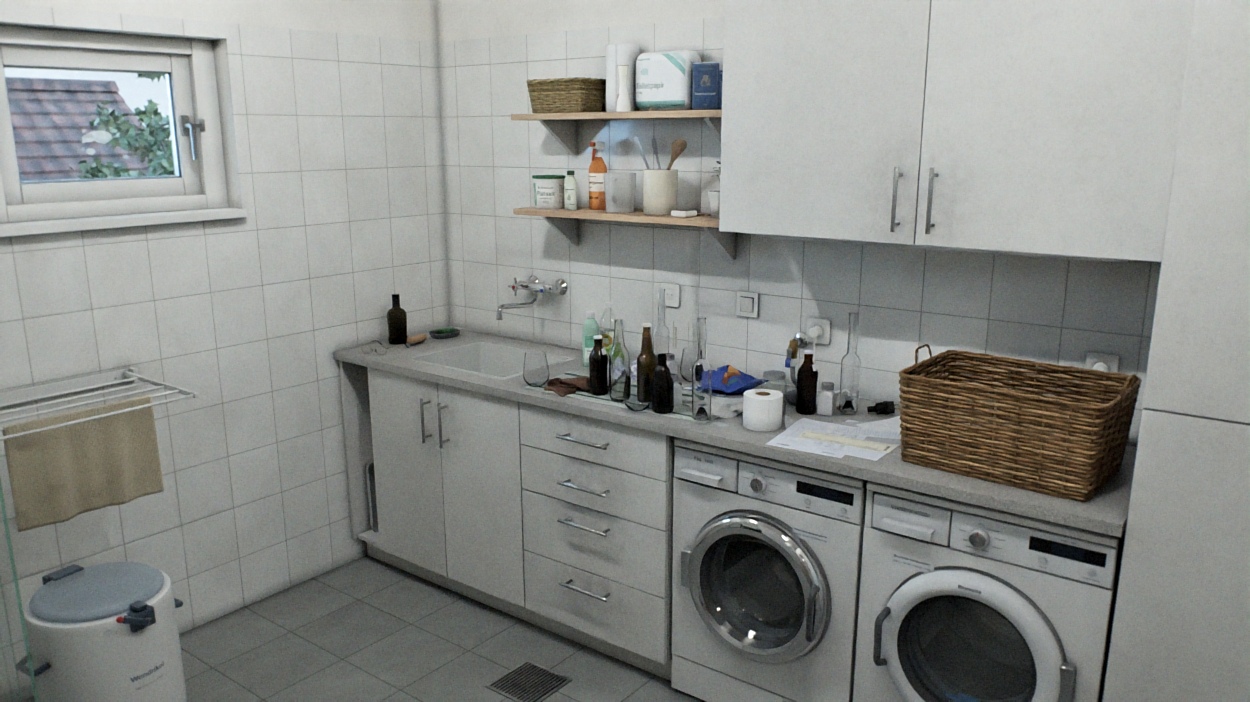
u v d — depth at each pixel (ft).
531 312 12.694
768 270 10.373
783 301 10.332
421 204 12.994
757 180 8.966
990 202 7.702
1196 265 6.191
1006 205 7.630
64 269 9.469
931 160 7.930
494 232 12.836
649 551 9.596
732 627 9.114
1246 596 6.374
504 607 11.511
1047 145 7.358
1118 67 6.960
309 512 12.246
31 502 8.397
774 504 8.646
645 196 10.518
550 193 11.345
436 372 11.110
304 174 11.484
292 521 12.058
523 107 12.095
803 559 8.416
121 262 9.905
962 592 7.530
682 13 10.421
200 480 10.970
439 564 11.766
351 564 12.823
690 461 9.125
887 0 7.900
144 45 10.042
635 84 10.643
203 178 10.801
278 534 11.918
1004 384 8.395
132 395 10.197
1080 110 7.169
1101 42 6.997
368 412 12.696
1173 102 6.789
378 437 12.042
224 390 11.050
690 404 9.702
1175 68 6.742
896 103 8.019
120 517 10.281
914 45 7.835
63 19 9.133
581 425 9.842
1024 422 7.249
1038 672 7.283
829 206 8.569
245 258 11.024
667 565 9.543
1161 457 6.537
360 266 12.334
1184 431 6.418
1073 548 7.063
